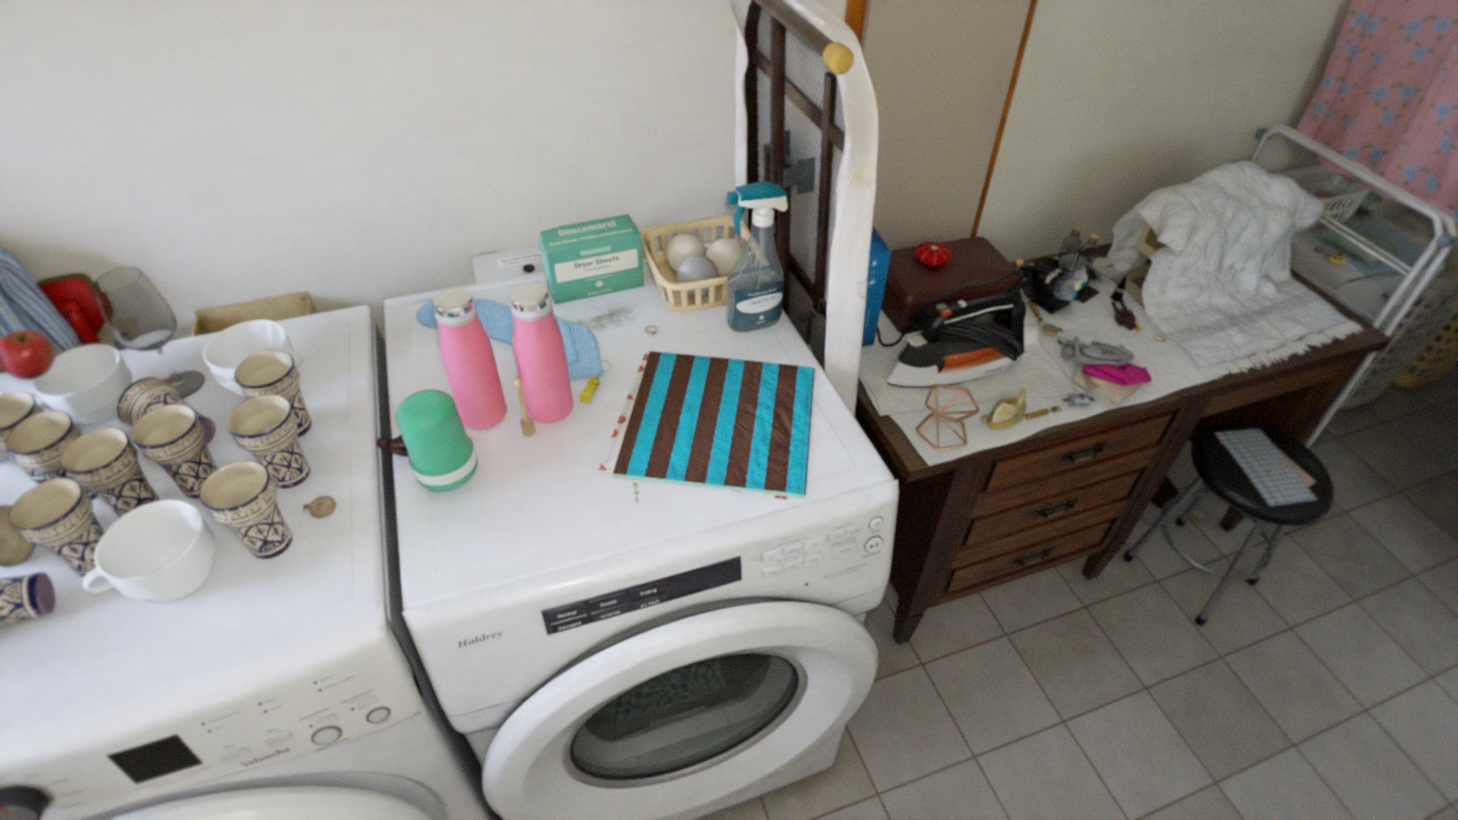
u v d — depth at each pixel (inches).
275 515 38.24
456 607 38.07
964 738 72.55
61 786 33.50
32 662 34.81
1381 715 74.41
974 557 71.17
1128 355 65.32
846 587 46.71
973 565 72.35
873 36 58.49
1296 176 86.70
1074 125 72.66
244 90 47.94
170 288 54.51
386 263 59.00
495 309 54.52
